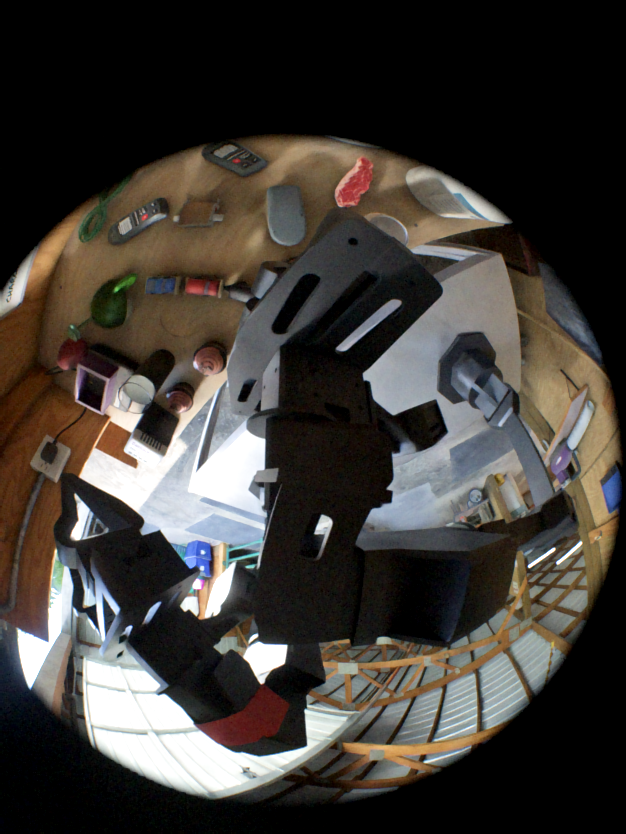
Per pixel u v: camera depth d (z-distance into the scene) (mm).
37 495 212
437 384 389
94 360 254
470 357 285
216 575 4054
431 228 111
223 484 702
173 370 368
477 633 2539
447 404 440
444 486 2798
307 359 83
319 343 78
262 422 82
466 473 2513
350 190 85
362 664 2720
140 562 59
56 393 289
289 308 74
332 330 70
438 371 358
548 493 120
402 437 109
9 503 139
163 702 1045
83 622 2206
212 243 174
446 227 94
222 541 4180
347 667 2856
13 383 141
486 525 79
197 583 3658
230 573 155
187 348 334
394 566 65
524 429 187
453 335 281
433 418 109
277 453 75
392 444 115
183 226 125
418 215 97
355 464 63
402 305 51
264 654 122
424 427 100
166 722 676
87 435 359
